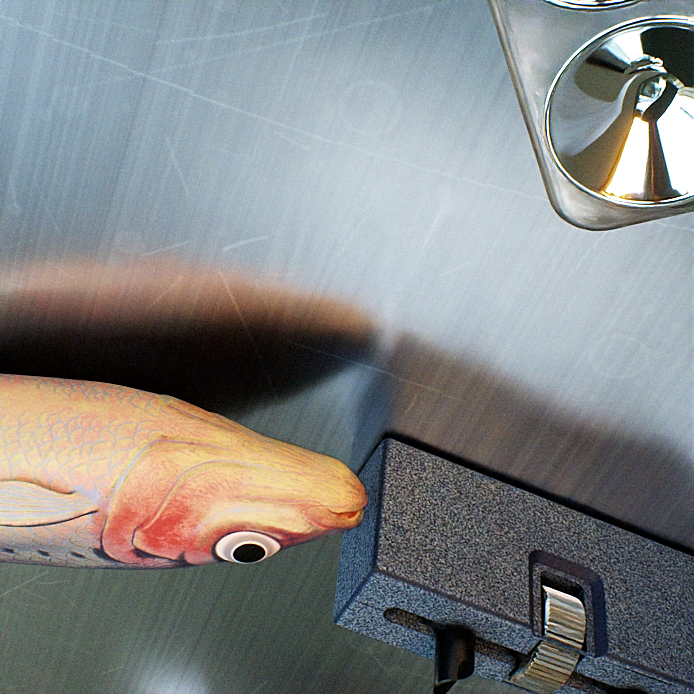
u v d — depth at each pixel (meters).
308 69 0.249
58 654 0.373
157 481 0.274
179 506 0.276
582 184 0.247
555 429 0.302
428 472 0.304
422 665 0.362
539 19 0.227
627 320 0.280
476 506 0.303
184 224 0.274
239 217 0.272
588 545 0.309
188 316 0.290
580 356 0.288
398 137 0.257
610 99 0.244
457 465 0.309
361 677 0.368
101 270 0.284
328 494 0.276
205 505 0.276
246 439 0.279
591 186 0.247
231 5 0.242
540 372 0.292
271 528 0.278
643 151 0.248
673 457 0.304
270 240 0.275
